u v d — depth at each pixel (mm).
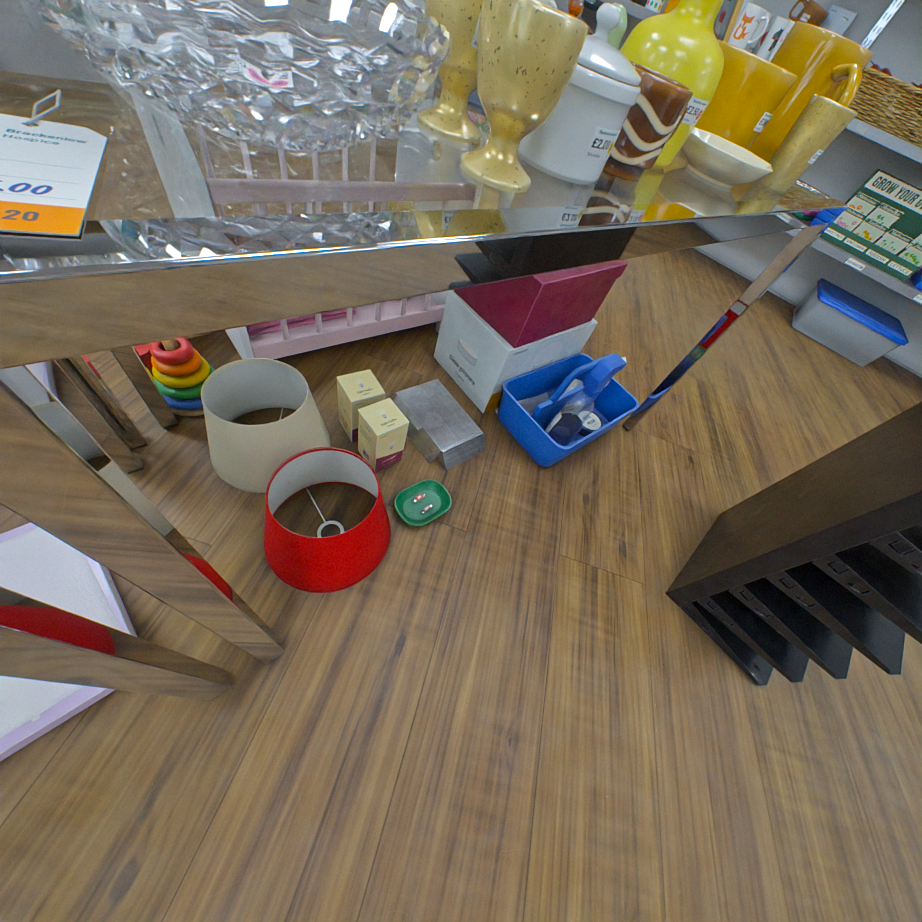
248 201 508
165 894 365
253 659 490
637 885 462
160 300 105
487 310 736
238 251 110
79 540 150
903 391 1639
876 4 1332
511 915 419
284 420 543
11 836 361
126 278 96
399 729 488
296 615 532
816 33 419
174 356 589
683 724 586
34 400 112
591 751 532
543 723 536
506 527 707
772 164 434
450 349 866
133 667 262
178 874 374
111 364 684
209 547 552
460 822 452
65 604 454
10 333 91
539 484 789
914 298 1436
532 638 601
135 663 260
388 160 1597
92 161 116
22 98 1117
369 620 553
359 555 530
